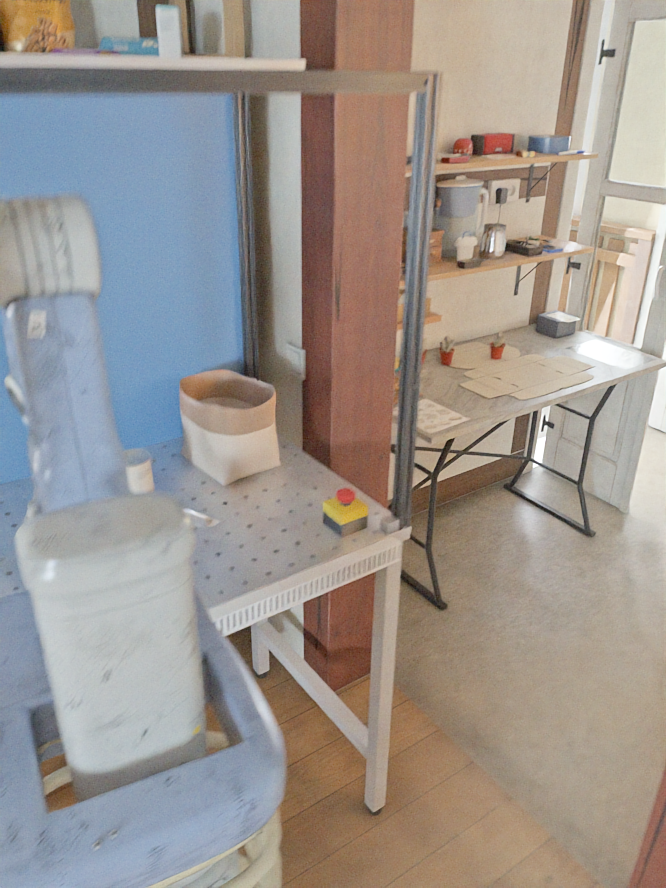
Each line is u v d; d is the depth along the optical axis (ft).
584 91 9.320
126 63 4.120
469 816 6.343
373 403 6.343
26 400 2.253
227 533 4.978
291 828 6.220
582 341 9.870
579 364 9.063
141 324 5.646
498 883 5.823
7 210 2.083
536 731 7.170
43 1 5.405
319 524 5.069
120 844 2.041
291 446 6.109
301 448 6.694
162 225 5.447
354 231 5.551
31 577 1.910
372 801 6.241
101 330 5.483
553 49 8.814
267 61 4.577
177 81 3.083
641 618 8.678
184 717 2.306
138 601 2.038
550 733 7.151
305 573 4.591
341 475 6.450
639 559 9.732
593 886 5.812
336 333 5.821
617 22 9.002
